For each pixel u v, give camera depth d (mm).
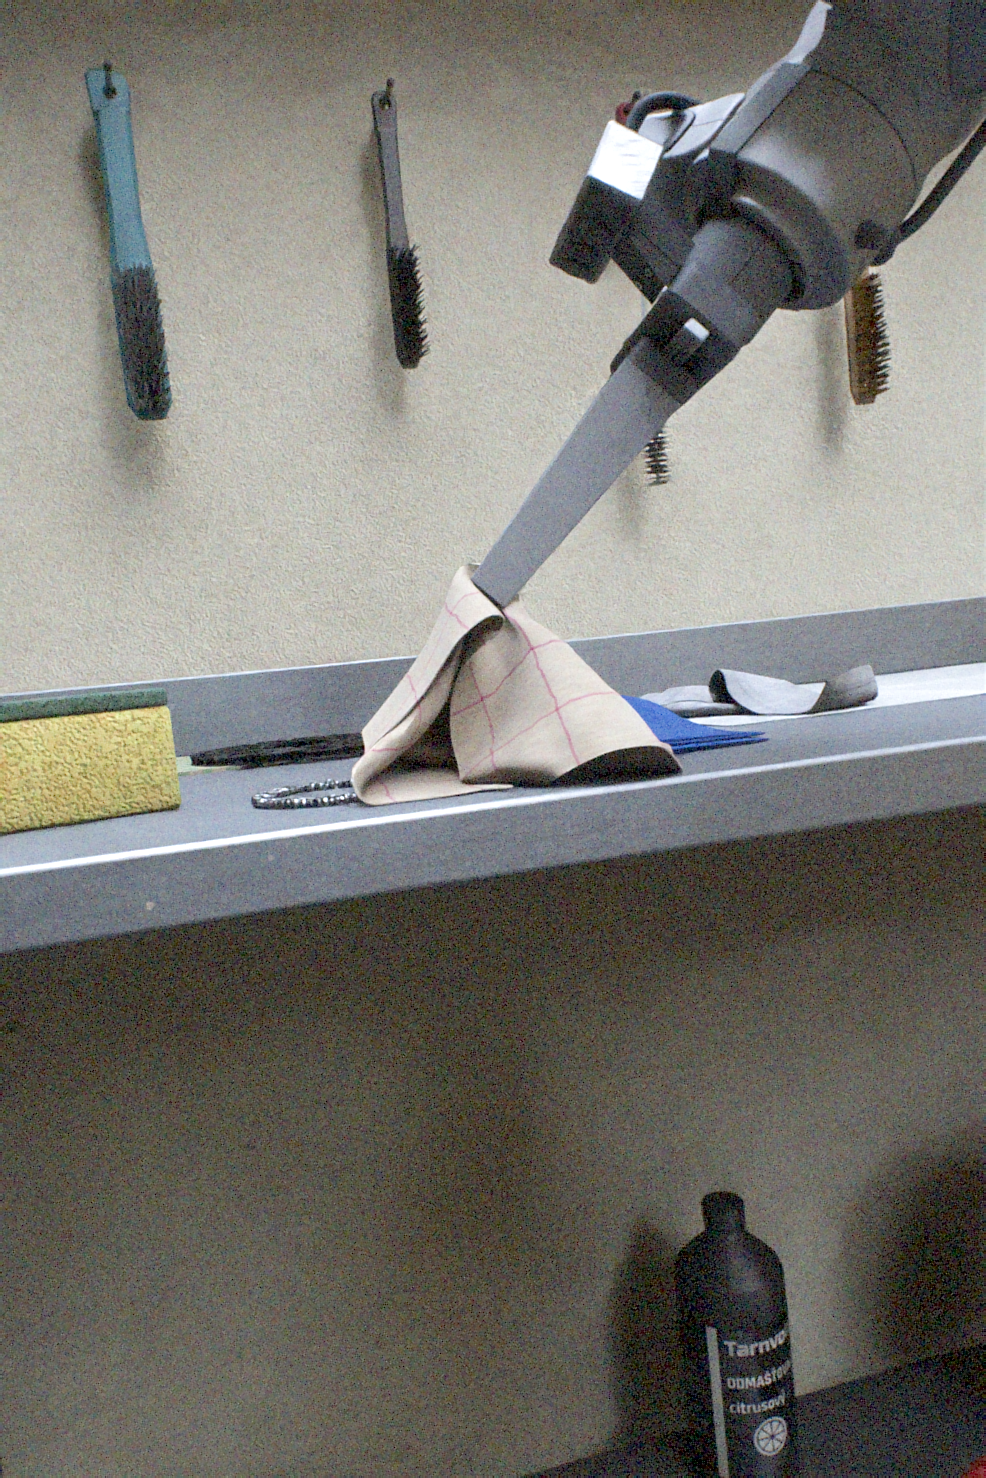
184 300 900
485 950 1004
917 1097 1132
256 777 645
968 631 1061
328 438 936
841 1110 1111
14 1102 909
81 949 914
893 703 701
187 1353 959
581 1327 1054
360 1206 990
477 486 972
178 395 903
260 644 933
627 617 1017
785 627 1012
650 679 981
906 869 1111
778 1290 935
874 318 1004
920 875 1115
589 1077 1039
